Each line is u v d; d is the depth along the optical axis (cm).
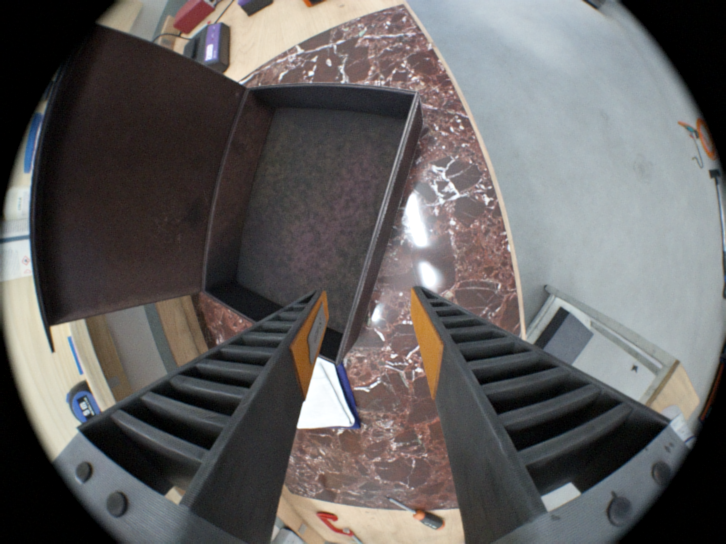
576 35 62.8
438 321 7.1
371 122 29.1
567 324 80.5
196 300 44.6
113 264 17.6
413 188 29.7
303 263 34.9
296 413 6.0
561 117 84.7
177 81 16.1
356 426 36.4
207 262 31.6
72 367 16.9
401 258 31.5
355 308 25.8
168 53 12.8
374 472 39.3
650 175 68.6
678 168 55.3
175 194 23.4
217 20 33.6
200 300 44.1
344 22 27.2
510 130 95.8
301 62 30.5
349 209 31.8
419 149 28.6
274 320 7.9
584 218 91.2
